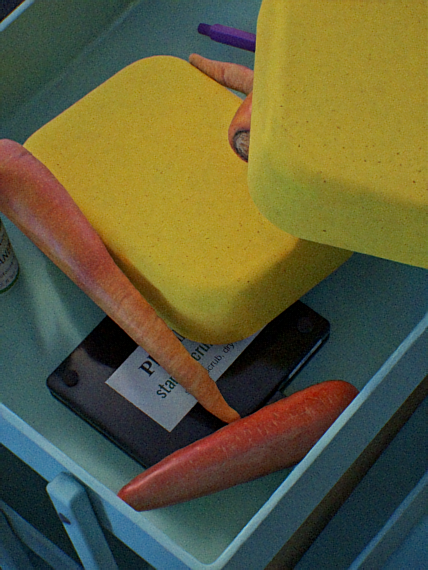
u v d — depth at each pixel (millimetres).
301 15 832
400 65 829
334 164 774
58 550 1059
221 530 840
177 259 839
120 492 782
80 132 904
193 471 788
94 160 889
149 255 842
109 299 836
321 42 824
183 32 1010
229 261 836
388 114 805
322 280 912
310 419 820
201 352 872
